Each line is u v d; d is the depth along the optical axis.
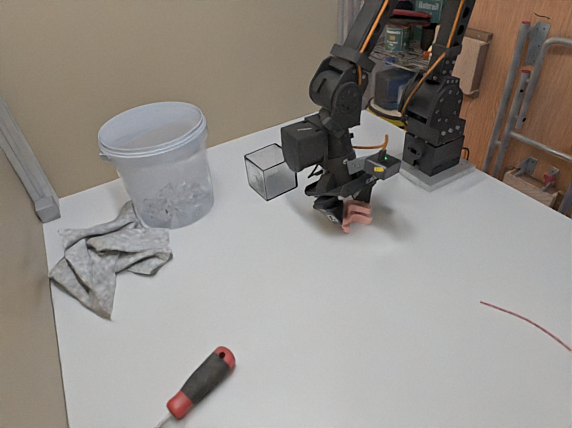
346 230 0.712
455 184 0.811
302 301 0.613
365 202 0.729
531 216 0.718
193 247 0.729
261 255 0.698
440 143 0.767
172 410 0.474
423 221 0.732
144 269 0.673
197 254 0.714
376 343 0.547
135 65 0.825
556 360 0.505
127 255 0.688
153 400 0.509
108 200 0.869
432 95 0.709
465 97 1.463
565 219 0.705
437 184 0.794
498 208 0.743
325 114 0.625
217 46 0.890
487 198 0.768
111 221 0.791
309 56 1.022
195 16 0.834
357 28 0.590
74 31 0.741
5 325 0.436
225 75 0.936
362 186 0.671
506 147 1.335
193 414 0.491
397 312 0.583
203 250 0.721
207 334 0.581
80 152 0.862
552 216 0.713
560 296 0.580
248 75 0.965
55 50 0.741
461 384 0.492
